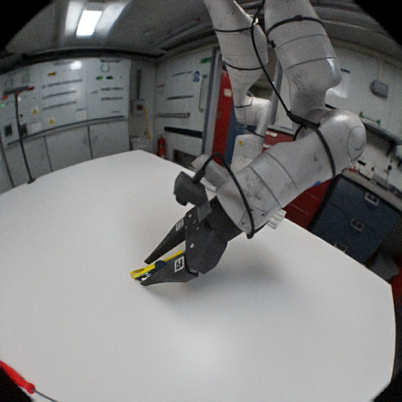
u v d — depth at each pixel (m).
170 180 0.652
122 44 1.133
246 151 0.416
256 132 0.377
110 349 0.142
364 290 0.229
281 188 0.143
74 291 0.203
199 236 0.185
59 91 1.016
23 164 1.059
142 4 0.443
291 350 0.158
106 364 0.118
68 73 0.956
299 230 0.443
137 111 2.366
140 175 0.674
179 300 0.240
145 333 0.180
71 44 0.678
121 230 0.368
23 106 0.718
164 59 1.925
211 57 1.378
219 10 0.091
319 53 0.065
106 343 0.148
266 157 0.152
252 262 0.328
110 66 1.311
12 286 0.137
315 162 0.124
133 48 1.329
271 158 0.147
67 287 0.204
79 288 0.212
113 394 0.080
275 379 0.119
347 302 0.215
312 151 0.121
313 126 0.118
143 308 0.216
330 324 0.182
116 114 1.835
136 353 0.148
